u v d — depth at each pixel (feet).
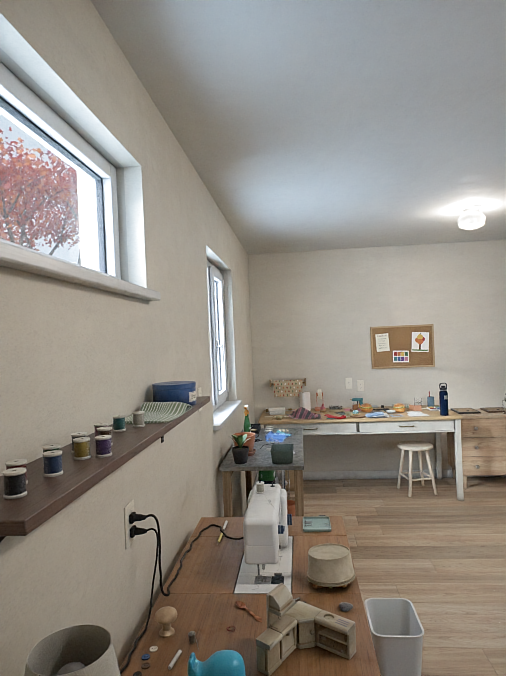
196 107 5.921
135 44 4.622
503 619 8.020
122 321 4.428
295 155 7.626
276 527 4.724
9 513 1.963
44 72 3.336
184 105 5.858
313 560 4.646
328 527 6.094
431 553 10.511
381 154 7.739
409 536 11.430
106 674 2.277
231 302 12.046
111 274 5.037
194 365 7.383
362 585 9.296
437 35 4.682
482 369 15.761
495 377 15.729
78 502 3.421
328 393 16.196
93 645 2.558
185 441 6.617
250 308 16.390
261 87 5.513
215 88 5.493
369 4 4.200
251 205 10.384
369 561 10.261
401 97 5.888
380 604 7.049
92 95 3.963
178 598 4.579
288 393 15.935
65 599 3.182
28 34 3.017
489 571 9.624
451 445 15.429
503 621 7.966
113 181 5.091
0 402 2.581
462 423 14.487
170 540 5.689
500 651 7.230
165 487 5.575
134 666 3.641
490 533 11.409
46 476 2.491
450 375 15.850
